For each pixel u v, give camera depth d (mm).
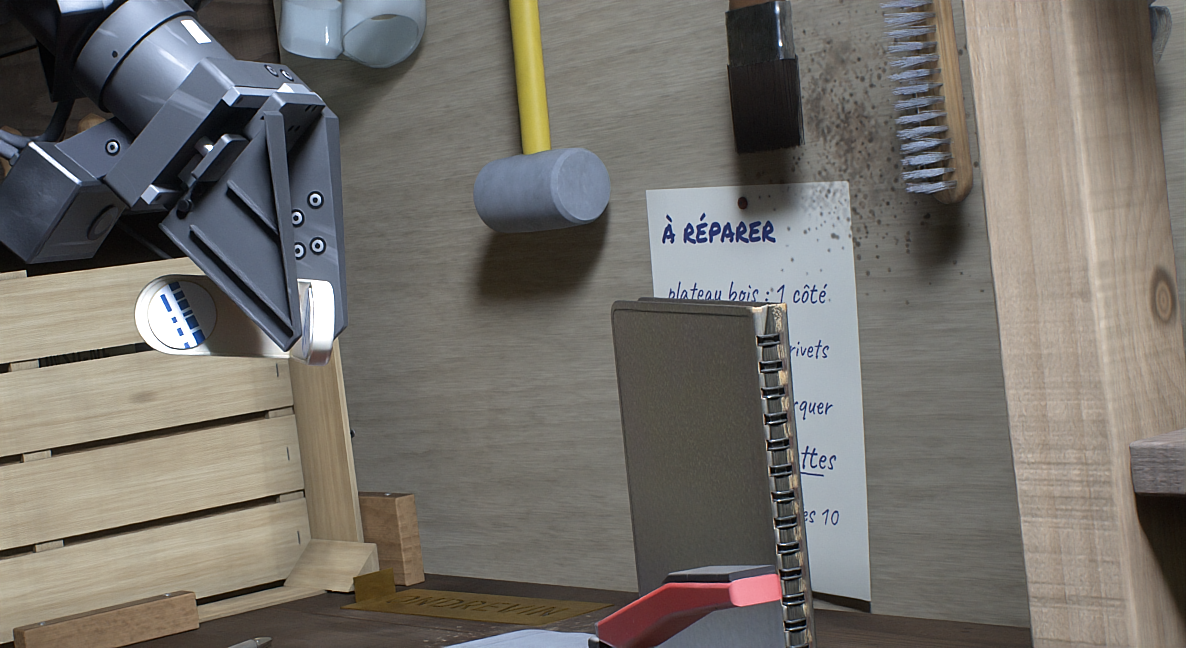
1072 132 737
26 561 1823
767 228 1569
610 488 1743
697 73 1605
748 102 1498
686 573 932
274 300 987
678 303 1178
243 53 2135
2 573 1811
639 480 1252
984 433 1441
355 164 1958
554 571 1813
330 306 958
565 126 1728
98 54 1001
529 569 1839
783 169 1550
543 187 1642
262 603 1879
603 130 1694
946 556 1480
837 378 1533
